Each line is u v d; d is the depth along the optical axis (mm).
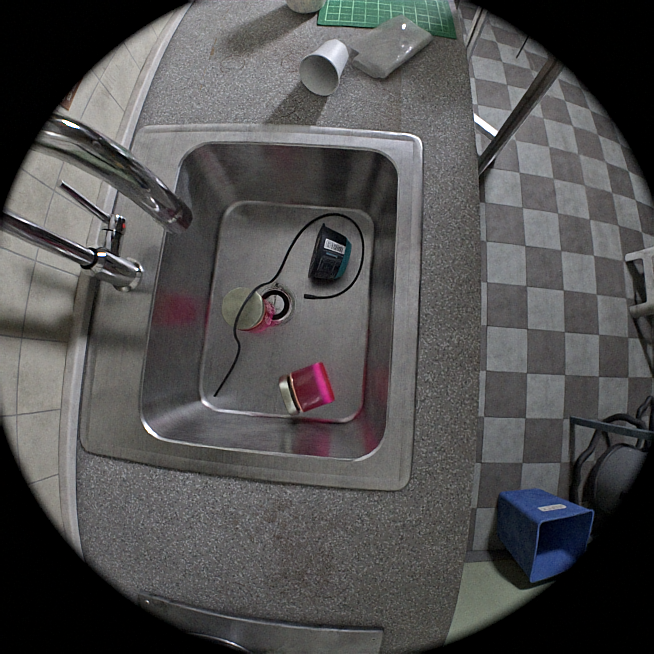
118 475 394
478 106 1480
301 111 469
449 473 394
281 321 593
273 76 480
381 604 369
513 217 1392
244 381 579
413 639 358
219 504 390
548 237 1378
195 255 534
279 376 580
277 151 475
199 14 511
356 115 467
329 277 555
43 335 357
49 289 363
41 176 320
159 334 446
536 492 1169
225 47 492
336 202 608
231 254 613
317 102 471
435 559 377
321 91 470
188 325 528
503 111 1477
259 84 478
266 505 389
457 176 451
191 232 514
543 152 1443
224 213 623
